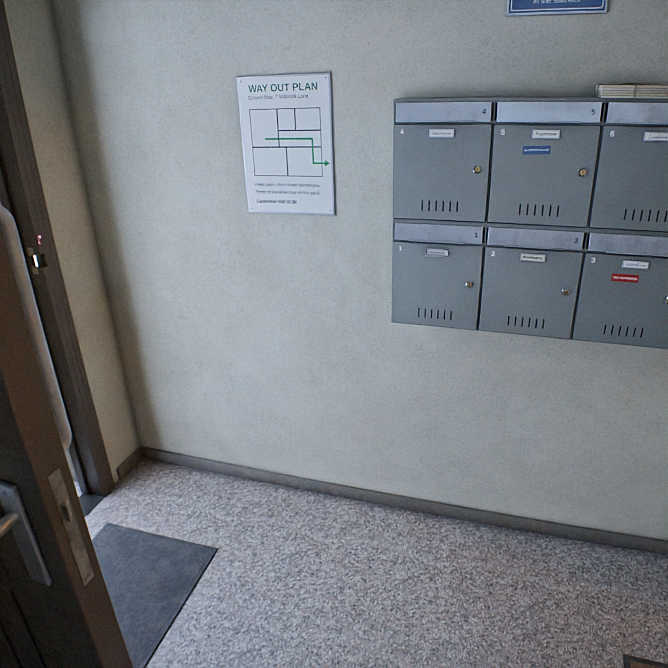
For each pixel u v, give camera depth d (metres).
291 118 1.722
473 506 2.124
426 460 2.103
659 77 1.381
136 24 1.753
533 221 1.518
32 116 1.801
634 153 1.371
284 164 1.792
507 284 1.613
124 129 1.924
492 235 1.569
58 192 1.951
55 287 1.972
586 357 1.747
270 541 2.087
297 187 1.811
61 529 0.755
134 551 2.047
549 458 1.937
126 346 2.344
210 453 2.449
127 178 2.003
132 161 1.967
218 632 1.734
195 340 2.212
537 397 1.856
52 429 0.723
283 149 1.772
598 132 1.377
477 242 1.590
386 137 1.663
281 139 1.760
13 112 1.714
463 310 1.688
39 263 1.918
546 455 1.935
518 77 1.486
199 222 1.985
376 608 1.799
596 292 1.542
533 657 1.612
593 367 1.753
